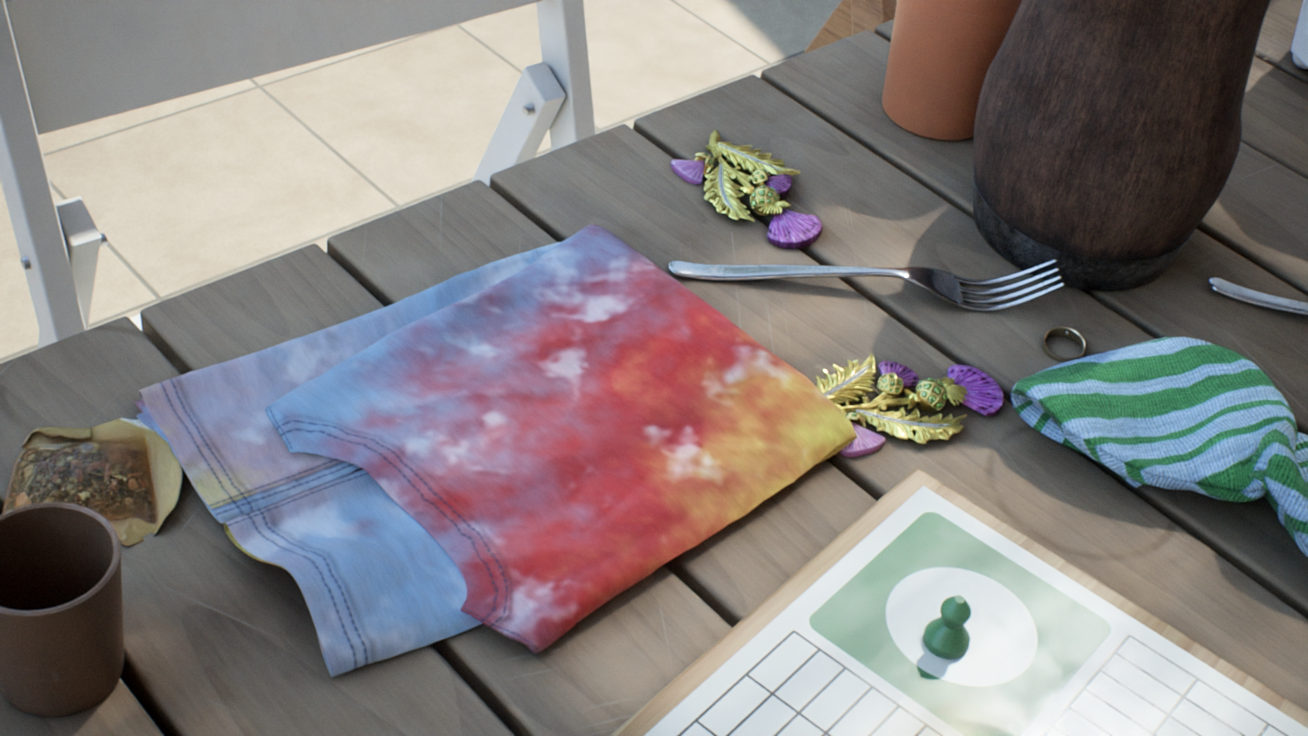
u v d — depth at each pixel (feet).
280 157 7.065
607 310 2.574
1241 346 2.737
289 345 2.449
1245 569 2.365
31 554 1.964
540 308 2.571
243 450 2.292
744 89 3.183
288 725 1.977
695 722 1.993
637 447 2.350
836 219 2.888
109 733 1.942
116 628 1.932
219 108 7.296
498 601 2.122
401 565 2.129
